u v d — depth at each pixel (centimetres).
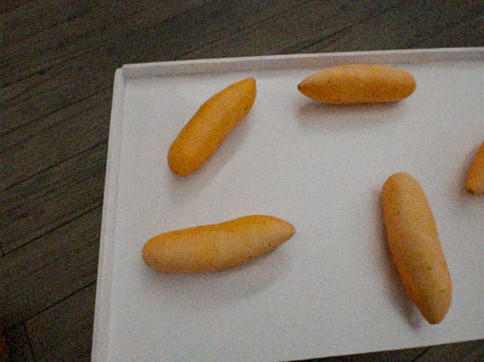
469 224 25.1
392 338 21.9
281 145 27.8
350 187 26.3
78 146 71.6
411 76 27.2
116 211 25.4
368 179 26.6
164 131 28.3
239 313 22.5
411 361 55.5
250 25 86.5
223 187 26.2
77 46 83.3
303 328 22.2
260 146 27.7
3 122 74.1
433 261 20.4
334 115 29.0
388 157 27.4
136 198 25.8
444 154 27.6
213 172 26.7
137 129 28.3
